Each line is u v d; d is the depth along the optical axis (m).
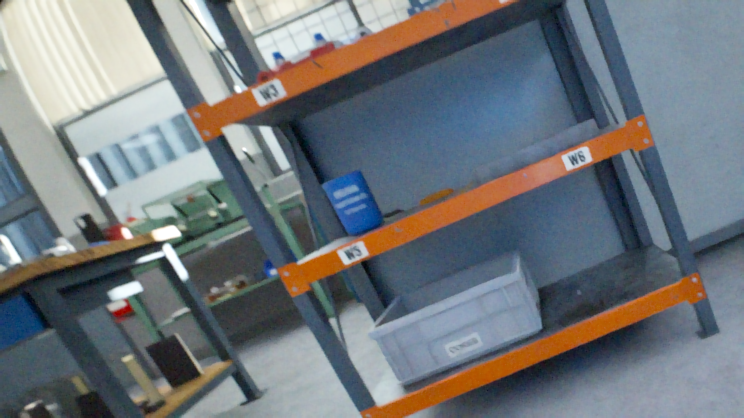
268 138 3.856
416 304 1.519
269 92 1.029
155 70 3.591
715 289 1.500
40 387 4.154
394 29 1.023
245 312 4.044
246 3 3.546
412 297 1.512
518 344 1.256
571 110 1.546
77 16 3.448
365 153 1.519
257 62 1.380
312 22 3.688
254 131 3.810
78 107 3.583
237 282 3.518
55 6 3.418
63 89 3.564
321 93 1.254
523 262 1.501
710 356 1.170
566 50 1.481
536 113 1.538
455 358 1.278
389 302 1.639
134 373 1.936
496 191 1.124
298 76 1.027
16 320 1.571
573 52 1.446
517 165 1.157
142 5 0.966
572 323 1.246
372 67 1.217
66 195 3.692
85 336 1.652
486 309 1.249
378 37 1.024
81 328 1.649
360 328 2.872
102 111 3.690
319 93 1.246
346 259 1.129
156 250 2.128
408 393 1.236
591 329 1.227
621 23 1.497
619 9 1.487
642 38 1.513
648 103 1.562
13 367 4.091
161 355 2.168
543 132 1.554
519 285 1.246
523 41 1.484
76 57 3.510
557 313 1.353
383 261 1.604
